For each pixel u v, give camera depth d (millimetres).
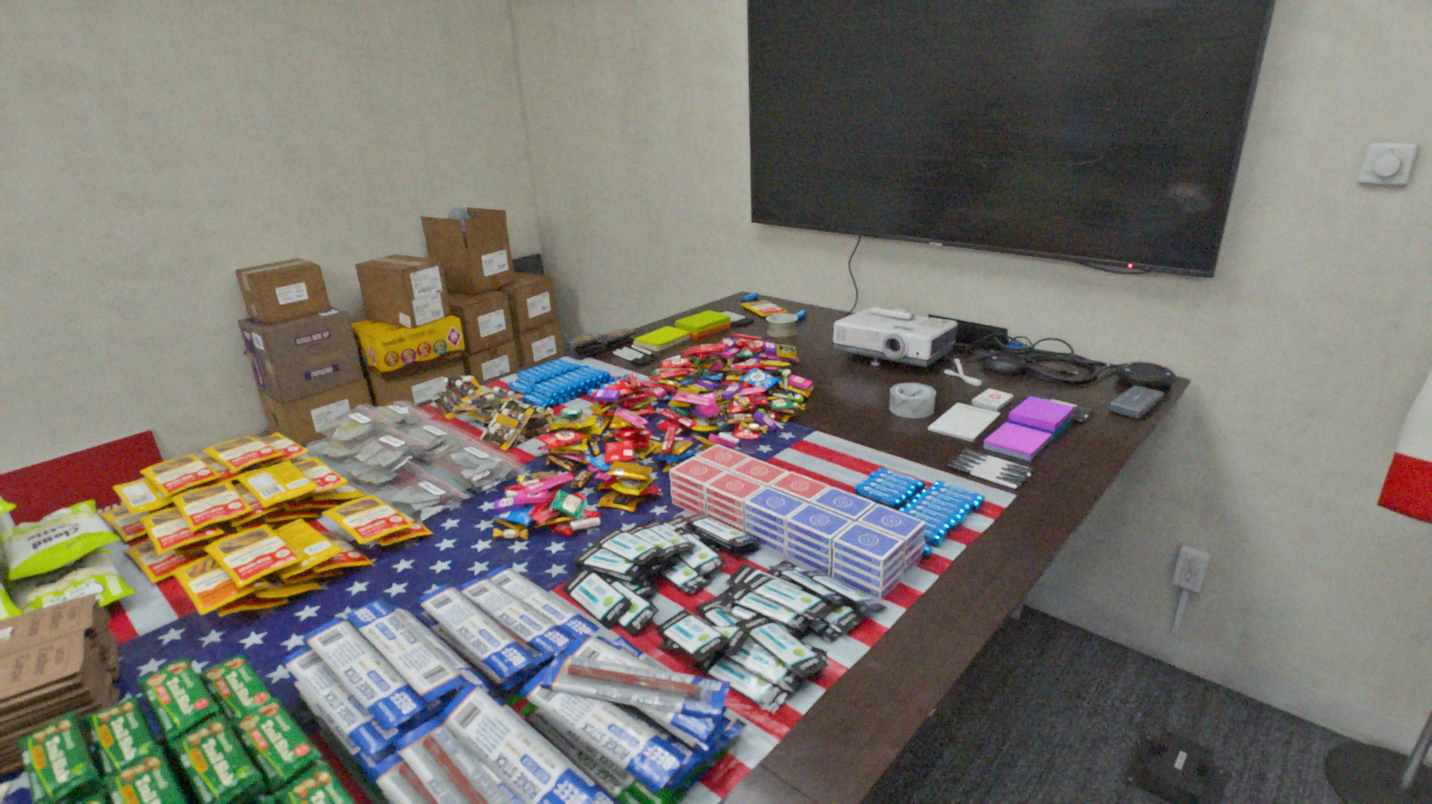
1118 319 2048
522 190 3607
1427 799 1779
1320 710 2012
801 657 1028
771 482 1376
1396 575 1805
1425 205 1565
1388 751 1914
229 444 1614
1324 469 1837
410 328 2828
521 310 3324
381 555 1340
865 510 1277
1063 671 2240
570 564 1294
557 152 3442
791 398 1888
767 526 1300
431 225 3169
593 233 3454
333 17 2822
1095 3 1782
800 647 1049
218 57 2585
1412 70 1514
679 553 1271
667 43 2802
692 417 1782
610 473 1438
